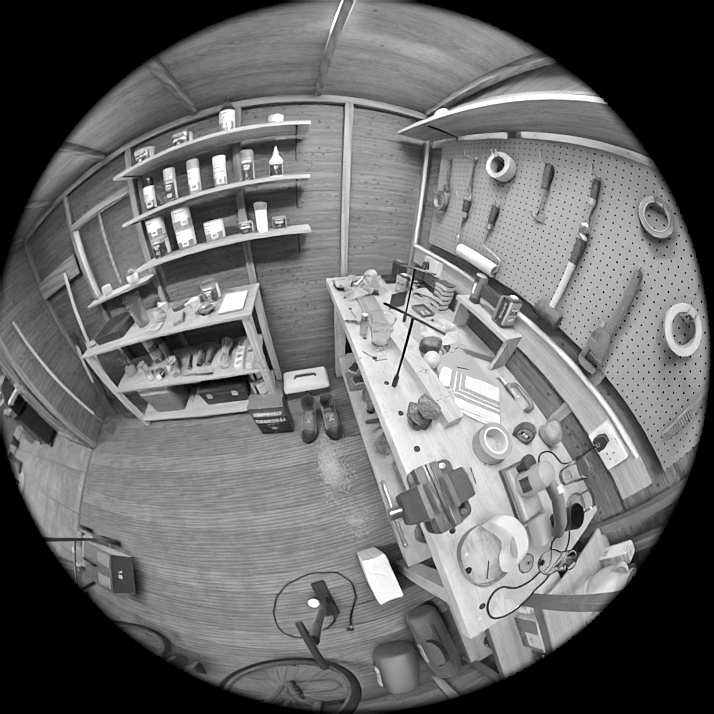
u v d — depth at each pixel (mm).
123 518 588
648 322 144
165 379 1058
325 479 1173
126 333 797
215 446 1245
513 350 675
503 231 582
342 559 797
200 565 599
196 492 962
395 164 895
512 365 745
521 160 357
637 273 150
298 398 1626
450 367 725
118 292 739
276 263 1181
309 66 277
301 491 1100
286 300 1380
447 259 1047
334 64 278
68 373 708
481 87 258
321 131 683
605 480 256
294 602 561
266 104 474
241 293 1045
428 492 312
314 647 184
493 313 732
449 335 864
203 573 564
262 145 662
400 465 484
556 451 438
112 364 1137
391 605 566
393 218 1154
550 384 555
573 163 190
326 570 739
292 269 1240
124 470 869
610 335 263
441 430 539
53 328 518
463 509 353
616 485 204
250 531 860
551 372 512
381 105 578
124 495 724
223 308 925
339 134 715
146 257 784
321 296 1436
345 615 521
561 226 346
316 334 1656
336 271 1333
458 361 750
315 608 546
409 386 659
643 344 167
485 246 670
